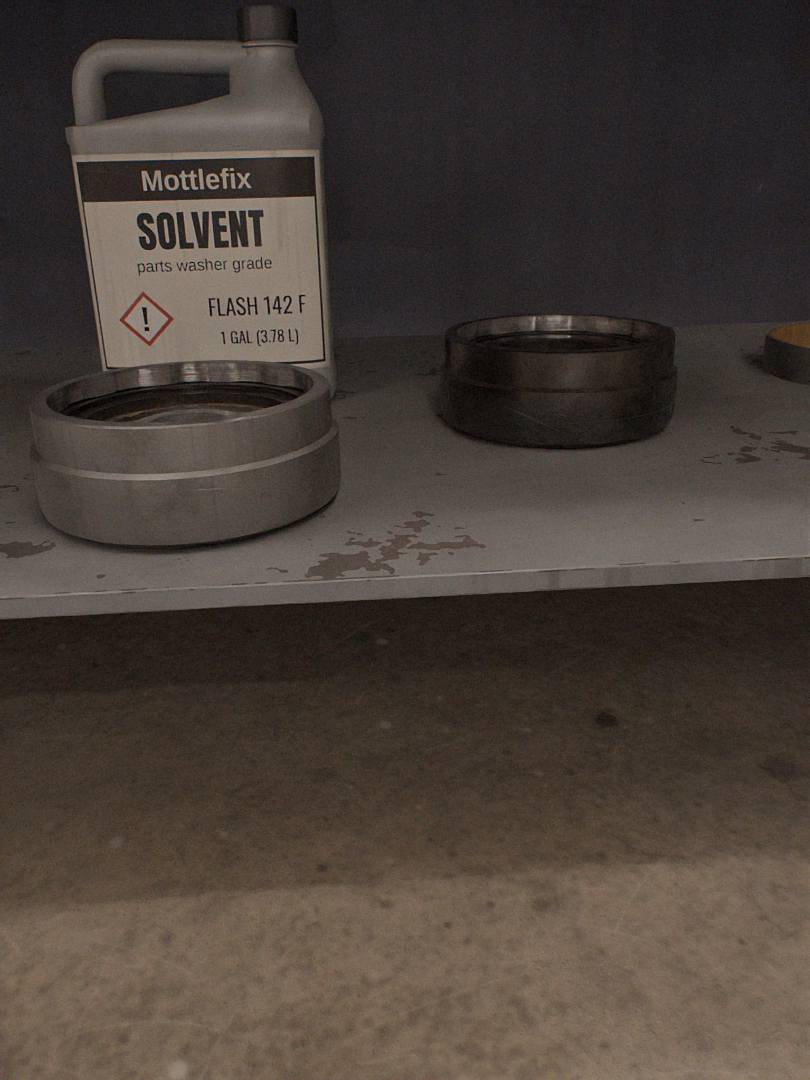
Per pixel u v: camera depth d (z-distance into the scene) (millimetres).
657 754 651
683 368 832
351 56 952
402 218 1014
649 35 965
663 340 609
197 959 492
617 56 970
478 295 1052
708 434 634
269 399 550
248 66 663
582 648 794
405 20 943
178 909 525
